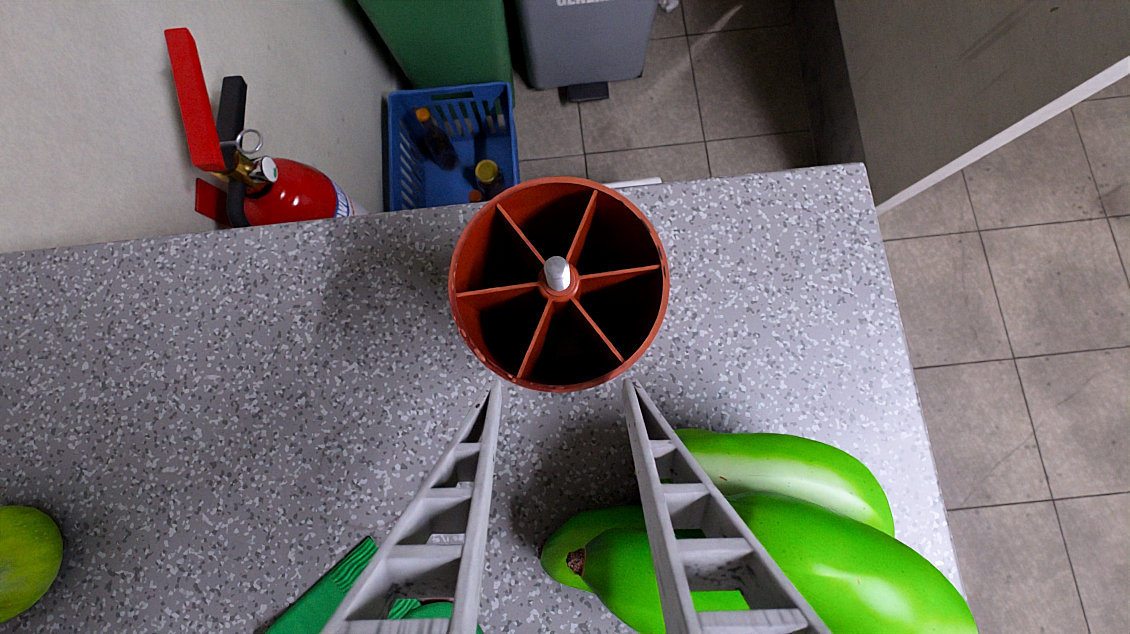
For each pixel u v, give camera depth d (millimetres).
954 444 1121
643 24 1085
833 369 274
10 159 348
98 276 296
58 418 281
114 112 436
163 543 266
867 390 271
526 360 161
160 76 492
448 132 1303
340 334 285
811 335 277
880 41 972
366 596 89
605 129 1292
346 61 968
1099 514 1085
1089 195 1222
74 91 400
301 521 266
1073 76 616
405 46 1000
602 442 270
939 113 836
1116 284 1179
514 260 225
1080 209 1216
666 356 277
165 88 497
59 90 388
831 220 290
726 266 286
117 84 442
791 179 295
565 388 158
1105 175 1230
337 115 900
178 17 526
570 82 1267
